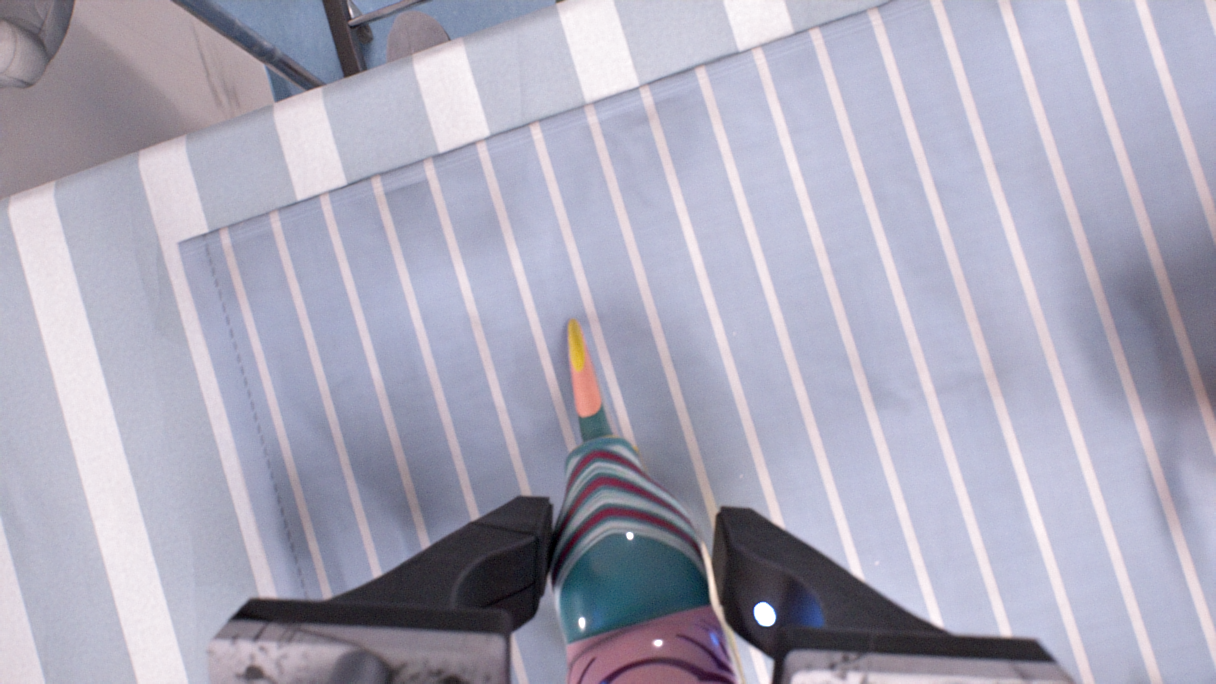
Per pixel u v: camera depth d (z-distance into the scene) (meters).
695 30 0.210
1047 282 0.197
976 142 0.199
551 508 0.169
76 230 0.228
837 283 0.202
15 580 0.229
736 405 0.205
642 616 0.154
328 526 0.216
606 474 0.169
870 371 0.201
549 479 0.210
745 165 0.205
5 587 0.229
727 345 0.205
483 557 0.141
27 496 0.228
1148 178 0.195
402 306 0.214
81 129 0.687
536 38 0.214
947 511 0.199
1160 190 0.195
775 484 0.204
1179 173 0.194
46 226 0.229
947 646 0.104
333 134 0.220
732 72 0.205
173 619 0.224
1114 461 0.195
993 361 0.198
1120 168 0.196
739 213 0.205
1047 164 0.197
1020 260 0.198
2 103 0.606
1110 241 0.196
